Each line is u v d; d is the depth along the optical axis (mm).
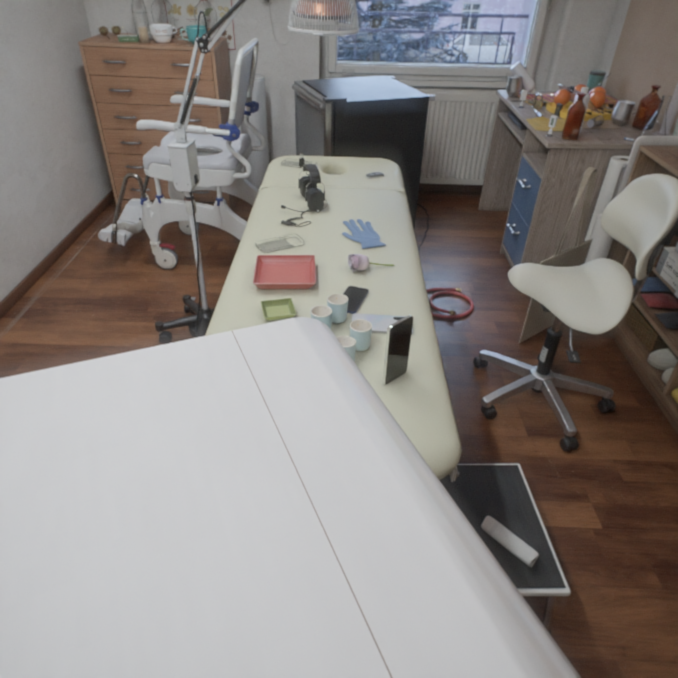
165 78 3181
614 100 3197
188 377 577
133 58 3121
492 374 2353
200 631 367
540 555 1403
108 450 493
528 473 1914
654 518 1780
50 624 370
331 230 1939
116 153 3429
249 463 484
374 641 364
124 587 391
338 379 581
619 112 2726
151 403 544
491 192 3749
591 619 1509
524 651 364
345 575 401
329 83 3087
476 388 2275
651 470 1942
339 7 1686
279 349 621
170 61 3125
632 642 1465
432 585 396
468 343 2533
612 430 2097
